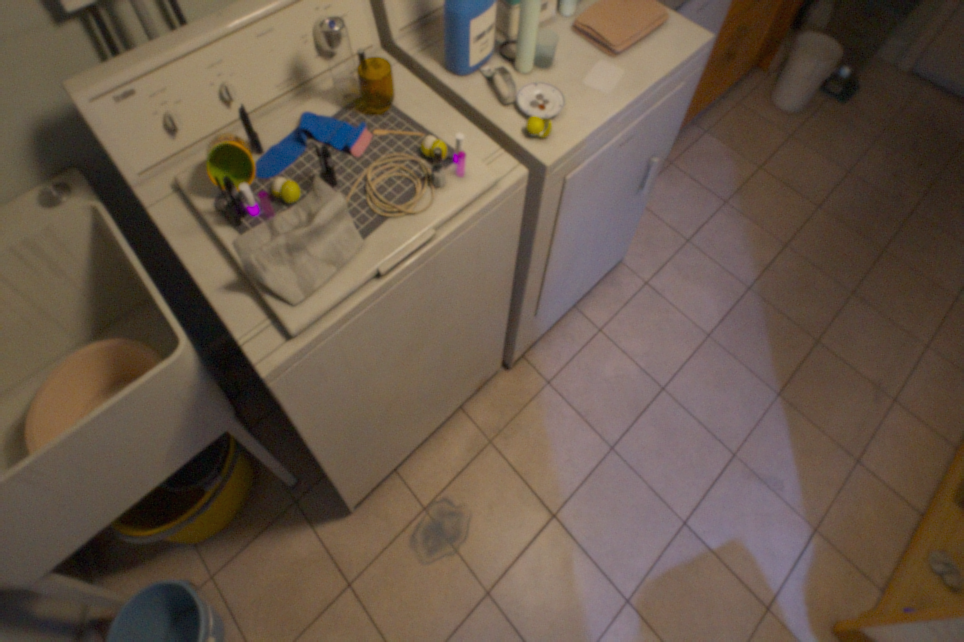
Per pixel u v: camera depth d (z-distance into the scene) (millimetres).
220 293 946
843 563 1602
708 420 1823
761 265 2158
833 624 1521
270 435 1776
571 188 1271
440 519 1648
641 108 1299
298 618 1510
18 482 858
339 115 1146
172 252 1500
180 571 1567
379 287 962
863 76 2785
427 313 1166
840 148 2509
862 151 2501
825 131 2567
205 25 1056
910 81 2770
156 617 1427
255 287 931
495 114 1196
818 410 1847
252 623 1502
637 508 1674
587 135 1168
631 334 1989
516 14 1285
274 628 1497
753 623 1519
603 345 1964
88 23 1046
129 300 1318
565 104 1216
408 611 1523
